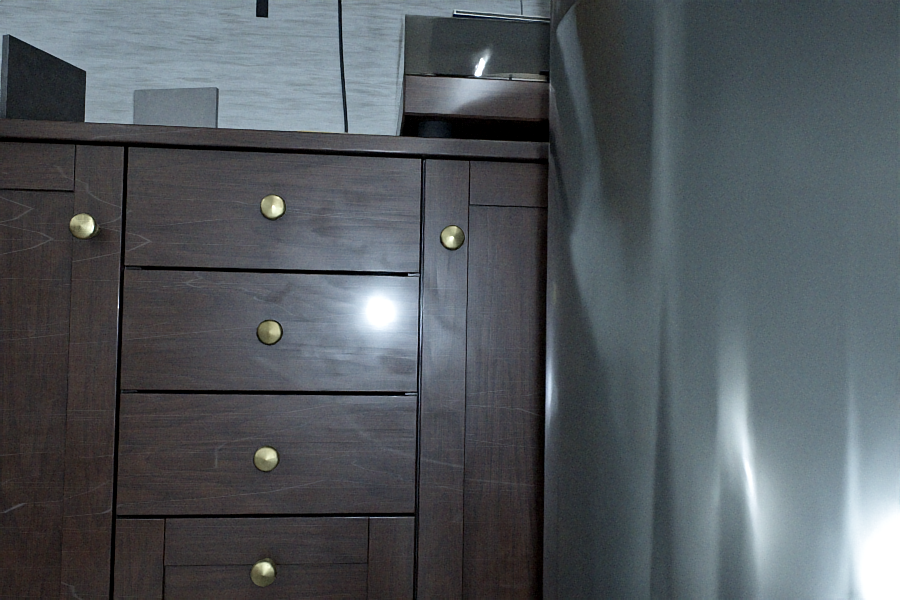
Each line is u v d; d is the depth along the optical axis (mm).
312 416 930
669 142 395
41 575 897
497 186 963
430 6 1376
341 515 937
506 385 962
